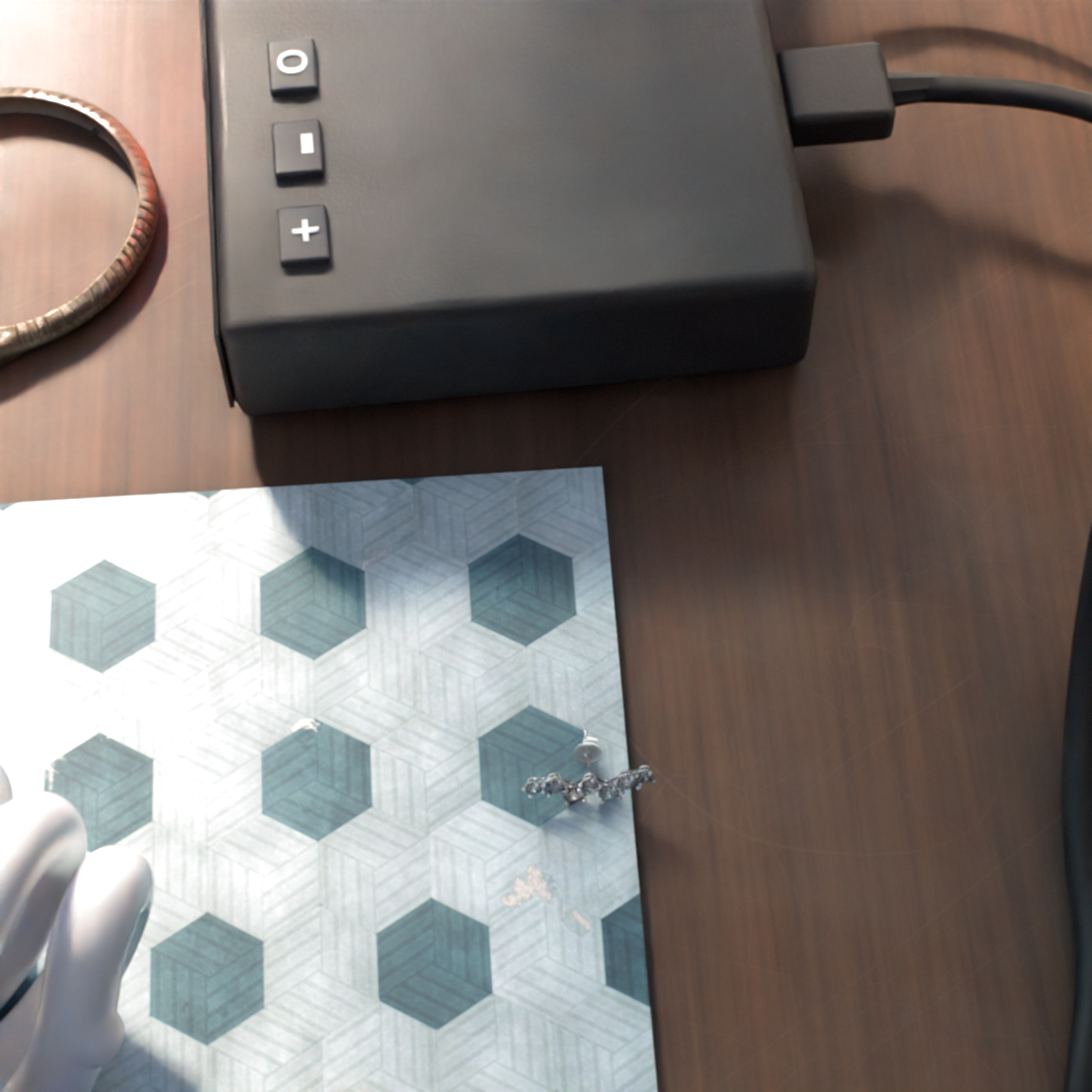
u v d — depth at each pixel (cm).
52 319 53.6
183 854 47.8
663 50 53.2
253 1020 46.2
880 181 55.9
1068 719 48.2
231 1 54.0
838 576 51.0
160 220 55.7
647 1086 45.5
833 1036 46.2
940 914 47.3
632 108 52.4
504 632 50.1
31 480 52.4
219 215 51.4
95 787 48.6
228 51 53.4
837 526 51.5
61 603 50.6
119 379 53.6
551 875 47.5
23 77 57.8
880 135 54.3
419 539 51.2
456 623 50.2
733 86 52.7
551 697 49.4
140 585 50.8
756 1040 46.2
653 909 47.5
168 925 47.1
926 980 46.7
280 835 48.0
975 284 54.5
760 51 53.2
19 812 41.9
